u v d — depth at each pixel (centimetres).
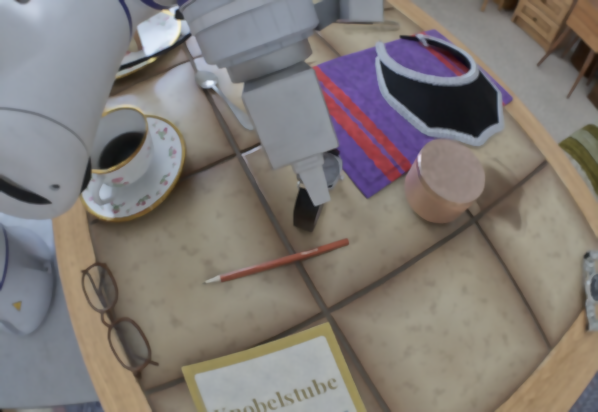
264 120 20.5
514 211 35.9
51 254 43.7
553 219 35.9
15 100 9.7
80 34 13.5
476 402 25.5
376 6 19.6
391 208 35.4
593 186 57.3
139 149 29.3
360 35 49.9
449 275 32.1
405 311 30.2
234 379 25.5
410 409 25.5
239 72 22.5
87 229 32.1
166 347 27.1
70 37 12.8
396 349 28.4
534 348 27.9
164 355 26.7
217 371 25.8
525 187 37.9
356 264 32.3
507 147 40.8
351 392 25.5
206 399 24.4
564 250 33.8
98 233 31.9
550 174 39.4
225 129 39.5
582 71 121.1
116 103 40.9
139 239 32.0
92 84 14.7
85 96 14.1
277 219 34.1
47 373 34.1
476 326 29.4
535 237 34.5
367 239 33.6
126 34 18.7
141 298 29.1
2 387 30.1
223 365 26.1
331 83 43.2
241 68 22.2
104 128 32.5
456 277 32.0
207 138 38.4
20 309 33.5
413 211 35.3
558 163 40.5
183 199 34.5
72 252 30.5
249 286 30.7
